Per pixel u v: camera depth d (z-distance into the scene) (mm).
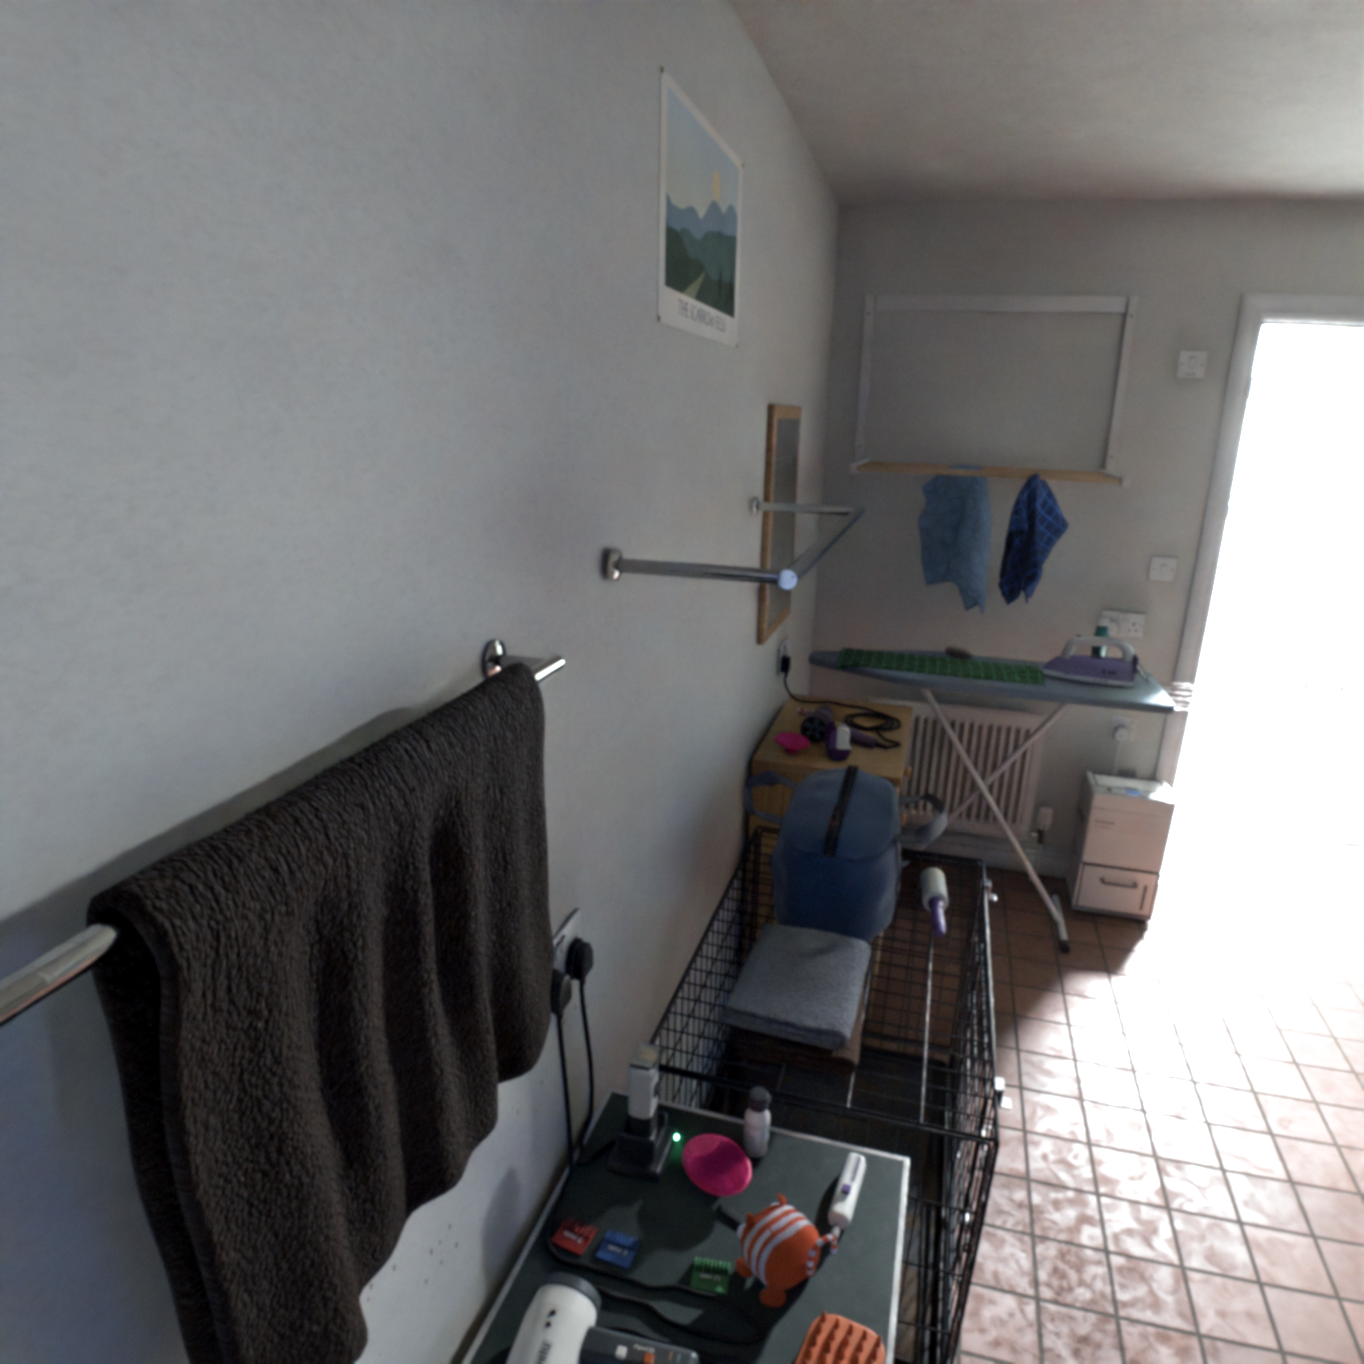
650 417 1265
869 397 2962
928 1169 1921
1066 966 2693
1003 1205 1843
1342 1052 2297
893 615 3153
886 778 2124
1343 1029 2389
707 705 1787
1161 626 2894
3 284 382
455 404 766
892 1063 2209
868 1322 987
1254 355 2579
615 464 1153
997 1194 1871
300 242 561
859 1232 1105
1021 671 2701
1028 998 2539
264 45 508
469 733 683
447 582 787
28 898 428
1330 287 2477
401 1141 649
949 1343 1375
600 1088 1372
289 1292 509
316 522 611
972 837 3294
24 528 407
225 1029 448
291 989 496
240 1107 464
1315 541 3983
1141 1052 2312
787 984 1436
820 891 1647
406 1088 644
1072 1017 2455
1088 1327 1571
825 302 2734
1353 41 1410
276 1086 484
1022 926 2910
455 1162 695
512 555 902
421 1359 879
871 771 2153
